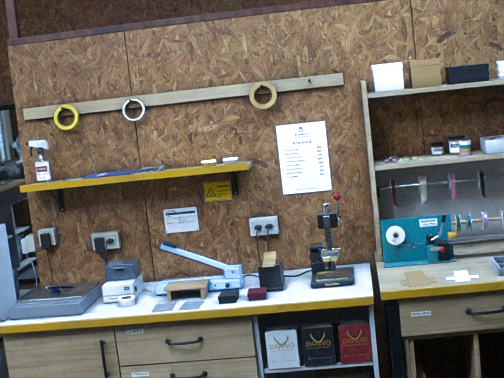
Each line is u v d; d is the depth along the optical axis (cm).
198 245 406.9
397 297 327.2
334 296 348.9
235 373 356.2
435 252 361.2
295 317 403.9
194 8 634.6
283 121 395.6
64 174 409.0
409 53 386.1
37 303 369.4
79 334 360.8
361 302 343.1
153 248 409.2
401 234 366.2
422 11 383.1
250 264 405.6
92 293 381.5
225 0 631.7
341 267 386.5
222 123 398.4
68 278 415.4
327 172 396.0
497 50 382.0
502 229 390.6
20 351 364.5
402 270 356.3
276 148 397.4
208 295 373.3
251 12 390.5
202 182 402.9
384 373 405.9
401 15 384.3
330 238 368.1
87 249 412.5
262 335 365.9
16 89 406.1
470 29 382.0
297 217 400.5
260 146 398.1
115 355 360.4
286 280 384.1
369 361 353.2
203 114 398.8
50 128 406.8
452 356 401.6
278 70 392.8
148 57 397.9
